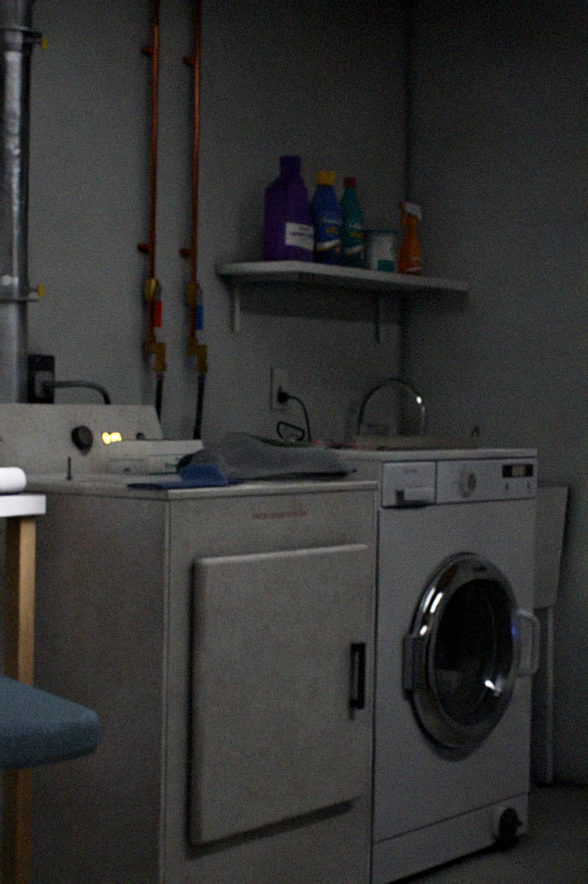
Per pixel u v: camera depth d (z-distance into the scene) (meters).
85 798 3.367
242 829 3.398
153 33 4.393
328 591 3.595
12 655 3.340
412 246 5.135
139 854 3.287
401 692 3.941
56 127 4.177
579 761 5.044
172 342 4.535
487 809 4.264
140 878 3.286
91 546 3.348
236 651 3.363
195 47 4.521
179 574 3.275
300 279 4.827
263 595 3.424
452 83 5.261
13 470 3.321
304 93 4.945
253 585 3.398
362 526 3.744
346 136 5.112
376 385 5.063
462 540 4.125
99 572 3.336
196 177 4.531
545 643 5.001
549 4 5.064
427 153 5.316
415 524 3.963
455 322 5.267
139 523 3.275
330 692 3.613
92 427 3.961
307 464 3.787
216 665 3.317
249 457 3.778
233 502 3.395
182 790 3.304
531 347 5.116
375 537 3.784
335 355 5.106
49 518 3.412
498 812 4.281
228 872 3.422
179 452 3.917
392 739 3.919
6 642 3.349
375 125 5.227
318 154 5.007
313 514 3.603
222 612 3.325
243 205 4.746
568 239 5.040
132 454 3.833
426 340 5.328
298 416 4.975
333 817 3.696
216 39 4.633
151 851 3.269
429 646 3.943
